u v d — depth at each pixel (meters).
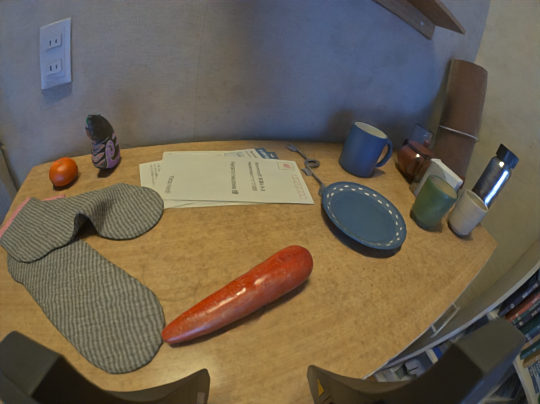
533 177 0.416
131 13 0.214
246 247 0.256
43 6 0.104
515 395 0.242
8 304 0.108
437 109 0.639
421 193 0.344
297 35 0.349
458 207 0.353
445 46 0.447
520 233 0.485
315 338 0.191
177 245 0.237
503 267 0.553
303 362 0.172
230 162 0.375
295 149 0.458
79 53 0.213
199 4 0.252
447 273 0.285
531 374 0.212
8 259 0.137
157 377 0.135
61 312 0.135
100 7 0.178
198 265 0.225
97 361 0.121
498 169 0.320
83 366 0.115
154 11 0.230
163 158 0.350
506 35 0.326
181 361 0.151
